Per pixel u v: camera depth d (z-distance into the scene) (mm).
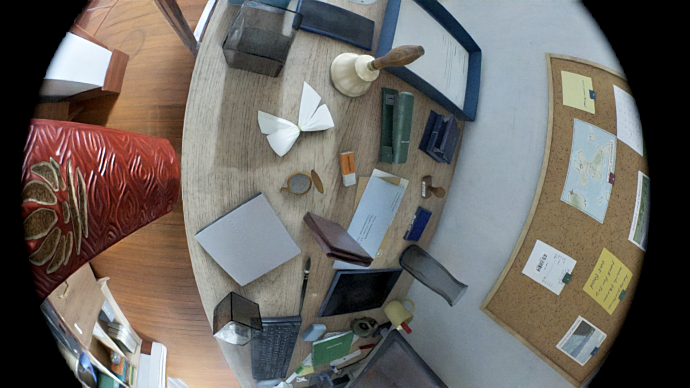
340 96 298
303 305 431
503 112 359
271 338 403
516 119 327
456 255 500
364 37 262
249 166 278
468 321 413
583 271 136
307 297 426
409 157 407
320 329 466
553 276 213
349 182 350
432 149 392
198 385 1361
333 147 326
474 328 387
